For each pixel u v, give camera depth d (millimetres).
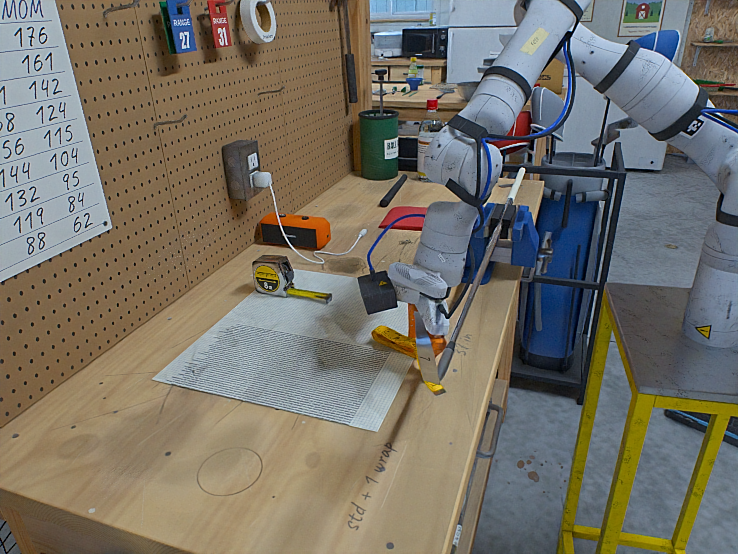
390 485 666
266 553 588
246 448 728
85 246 867
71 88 803
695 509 1367
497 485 1805
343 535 605
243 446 732
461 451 713
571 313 2067
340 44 1667
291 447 728
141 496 661
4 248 738
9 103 718
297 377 861
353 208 1564
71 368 872
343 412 785
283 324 1005
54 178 796
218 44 1064
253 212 1323
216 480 681
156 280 1032
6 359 765
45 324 817
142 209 974
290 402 807
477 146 713
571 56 827
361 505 641
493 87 755
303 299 1088
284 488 666
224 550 593
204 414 791
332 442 734
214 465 703
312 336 966
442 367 667
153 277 1023
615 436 1990
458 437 736
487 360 890
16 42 717
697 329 966
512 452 1934
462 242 776
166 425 773
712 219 3857
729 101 5041
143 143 956
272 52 1311
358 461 702
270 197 1390
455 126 742
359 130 1841
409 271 771
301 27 1427
